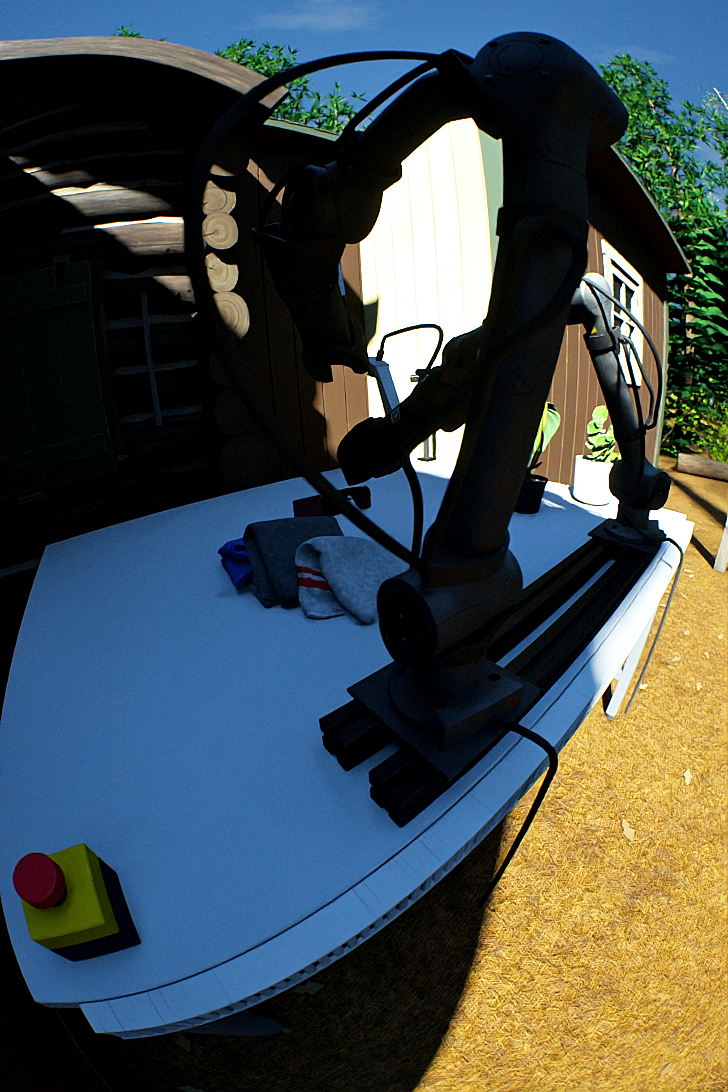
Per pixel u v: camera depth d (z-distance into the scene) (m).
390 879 0.221
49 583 0.688
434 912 0.689
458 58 0.101
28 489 1.021
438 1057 0.325
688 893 0.532
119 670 0.439
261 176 1.213
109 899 0.163
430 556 0.216
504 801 0.271
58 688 0.398
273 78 0.076
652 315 2.050
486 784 0.289
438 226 1.242
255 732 0.355
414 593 0.248
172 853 0.231
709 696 1.143
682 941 0.407
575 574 0.530
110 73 0.406
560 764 1.044
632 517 0.607
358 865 0.230
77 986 0.100
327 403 1.818
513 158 0.119
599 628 0.454
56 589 0.660
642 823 0.785
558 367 1.373
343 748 0.295
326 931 0.186
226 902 0.199
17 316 0.807
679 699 1.175
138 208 0.954
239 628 0.527
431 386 0.442
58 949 0.112
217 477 1.508
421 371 0.447
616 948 0.483
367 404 1.962
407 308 1.537
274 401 1.653
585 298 0.420
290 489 1.249
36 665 0.437
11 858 0.182
